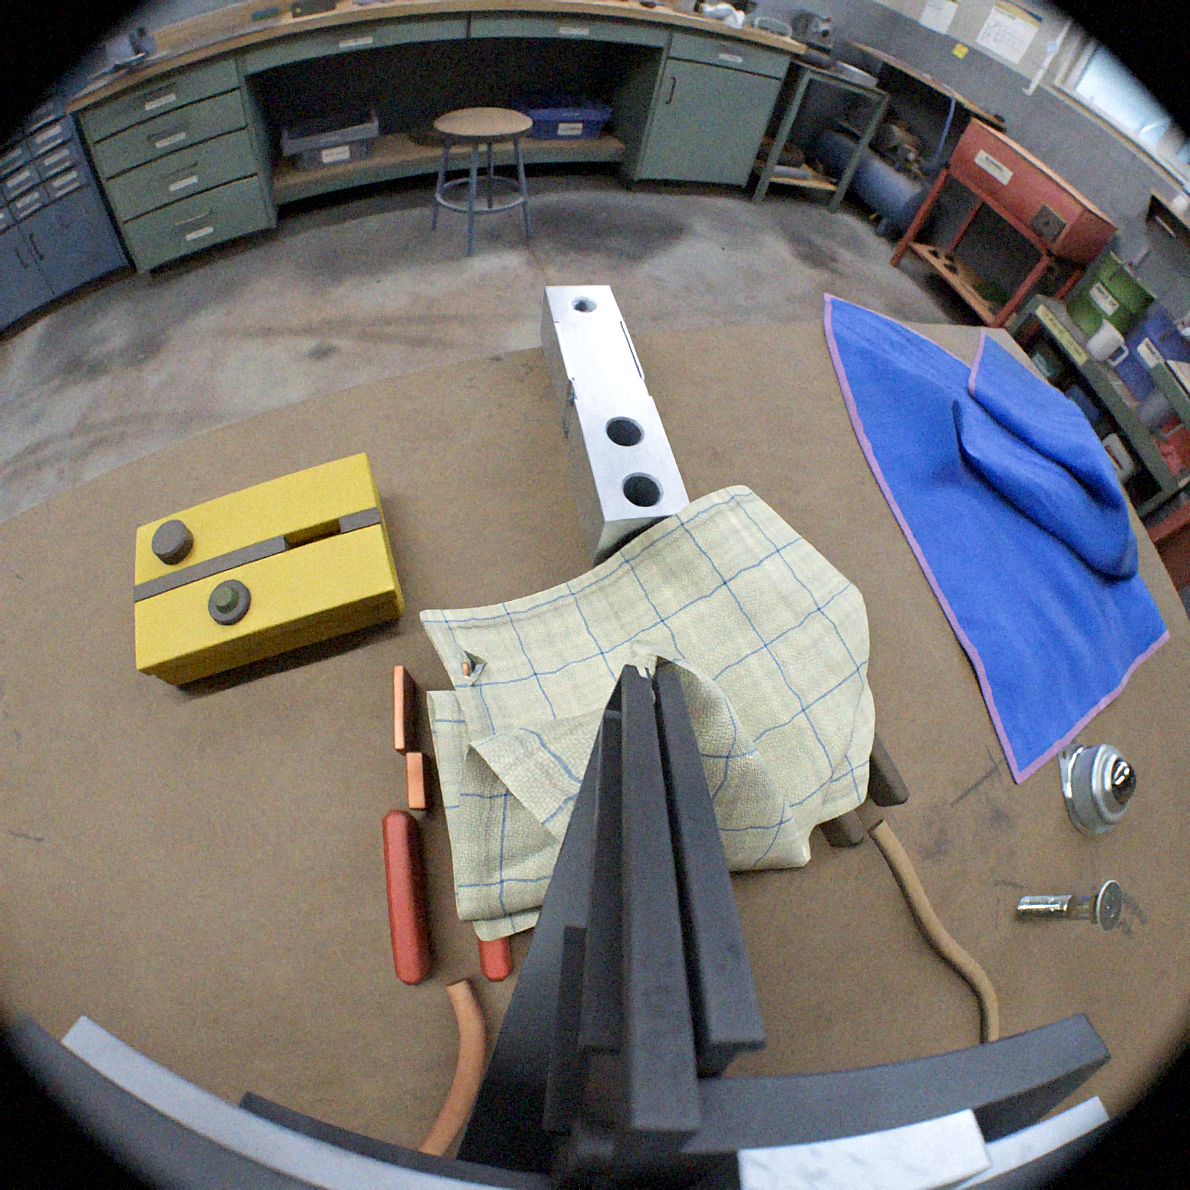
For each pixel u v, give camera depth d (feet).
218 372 4.367
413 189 6.210
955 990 0.507
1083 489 0.862
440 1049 0.430
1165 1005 0.473
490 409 0.778
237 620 0.504
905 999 0.501
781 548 0.625
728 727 0.383
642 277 5.753
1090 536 0.806
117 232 4.305
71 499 0.610
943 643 0.728
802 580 0.610
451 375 0.798
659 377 0.858
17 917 0.354
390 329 4.841
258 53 3.041
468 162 5.843
